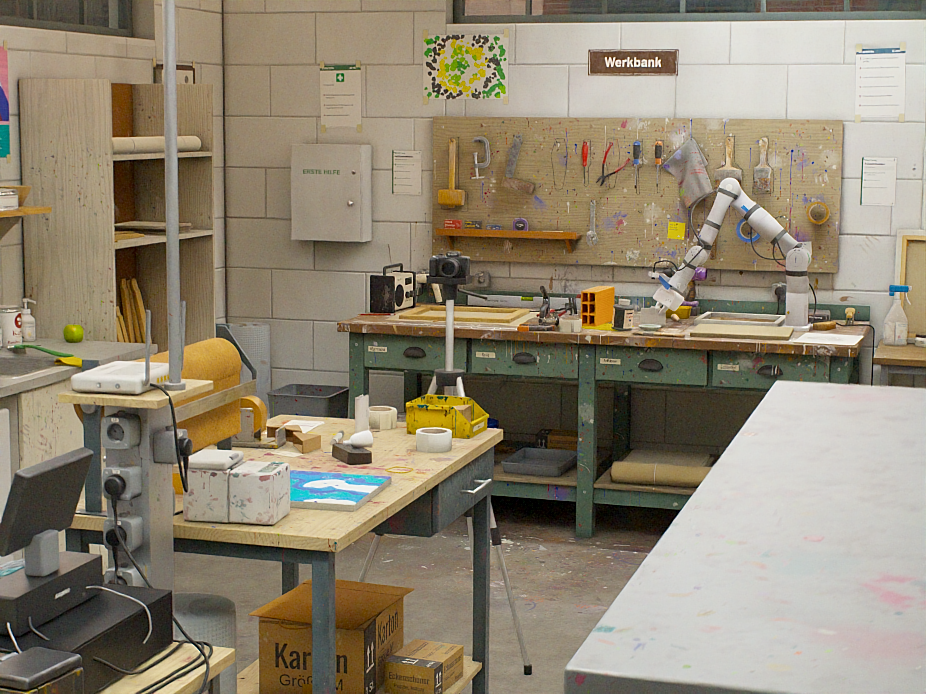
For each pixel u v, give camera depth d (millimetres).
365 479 3947
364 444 4256
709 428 7568
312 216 7847
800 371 6567
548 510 7409
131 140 6443
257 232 8108
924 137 7123
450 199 7677
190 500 3592
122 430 3266
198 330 7199
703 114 7387
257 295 8153
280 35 7935
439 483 4168
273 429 4532
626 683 765
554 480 6943
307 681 4407
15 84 6303
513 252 7698
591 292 6961
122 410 3276
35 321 6423
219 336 4267
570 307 7378
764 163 7254
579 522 6927
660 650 799
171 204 3245
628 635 822
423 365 7038
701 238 6995
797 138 7245
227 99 8061
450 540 6872
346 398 7656
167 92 3215
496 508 7439
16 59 6301
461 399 4698
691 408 7581
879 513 1080
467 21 7770
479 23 7754
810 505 1101
